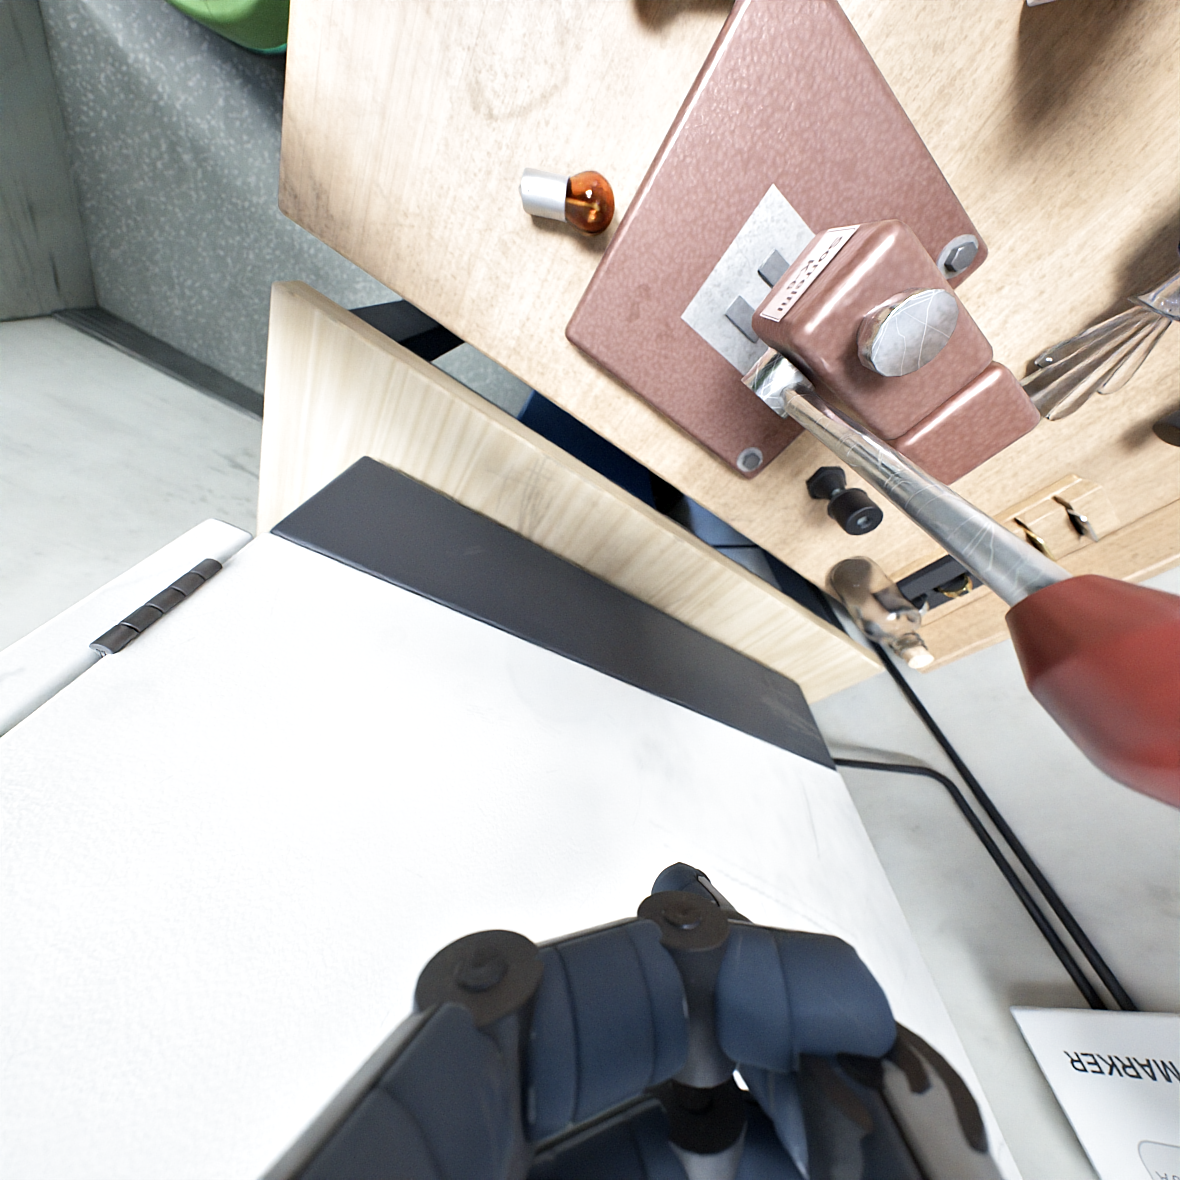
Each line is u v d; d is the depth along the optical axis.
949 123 0.164
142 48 0.627
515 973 0.051
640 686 0.252
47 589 0.543
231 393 0.937
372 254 0.201
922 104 0.161
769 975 0.055
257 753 0.123
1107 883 0.250
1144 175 0.172
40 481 0.618
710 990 0.055
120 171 0.726
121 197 0.750
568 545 0.303
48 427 0.674
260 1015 0.093
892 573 0.334
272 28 0.484
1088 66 0.153
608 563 0.314
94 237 0.793
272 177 0.723
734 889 0.194
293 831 0.117
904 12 0.146
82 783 0.100
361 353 0.215
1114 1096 0.203
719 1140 0.052
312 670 0.147
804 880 0.226
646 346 0.207
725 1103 0.056
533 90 0.162
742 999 0.053
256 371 0.958
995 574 0.071
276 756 0.125
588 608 0.272
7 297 0.732
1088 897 0.254
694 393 0.223
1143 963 0.229
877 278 0.101
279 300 0.200
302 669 0.145
